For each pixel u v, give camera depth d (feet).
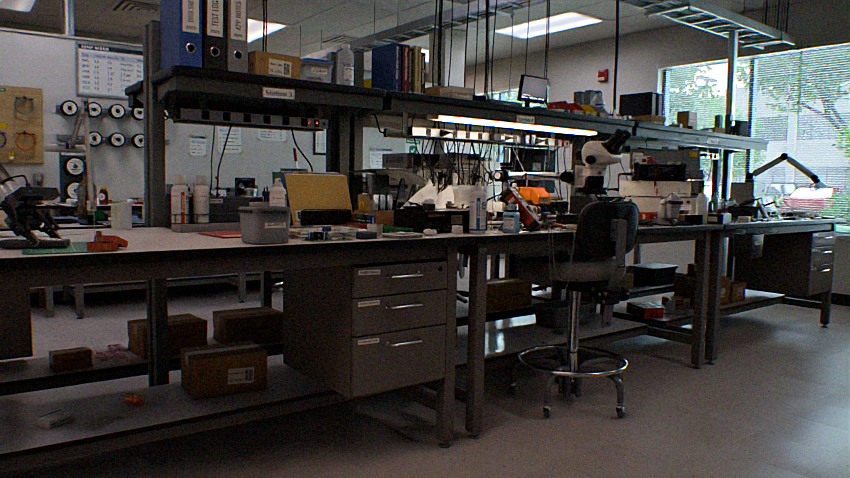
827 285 14.973
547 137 13.380
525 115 10.920
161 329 8.456
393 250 7.284
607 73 24.510
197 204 8.174
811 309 17.625
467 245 8.238
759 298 15.473
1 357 8.211
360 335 7.028
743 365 11.886
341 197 9.058
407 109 9.424
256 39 25.678
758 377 11.120
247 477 7.056
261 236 6.167
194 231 7.559
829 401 9.839
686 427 8.747
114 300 17.254
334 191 9.014
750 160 20.660
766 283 15.052
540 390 10.310
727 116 17.104
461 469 7.377
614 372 9.014
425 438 8.275
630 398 9.959
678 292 14.691
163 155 8.302
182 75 7.437
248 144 19.444
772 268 14.927
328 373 7.456
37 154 15.986
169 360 9.332
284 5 20.735
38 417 6.637
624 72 23.973
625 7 20.194
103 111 16.840
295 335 8.109
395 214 8.558
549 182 14.349
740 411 9.391
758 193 16.234
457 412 9.252
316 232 6.681
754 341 13.797
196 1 7.390
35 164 16.026
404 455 7.738
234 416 7.392
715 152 17.419
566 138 13.439
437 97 9.694
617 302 9.050
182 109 8.261
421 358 7.573
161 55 8.031
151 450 7.690
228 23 7.676
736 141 15.416
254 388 8.019
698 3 15.220
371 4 20.507
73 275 5.305
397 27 18.654
